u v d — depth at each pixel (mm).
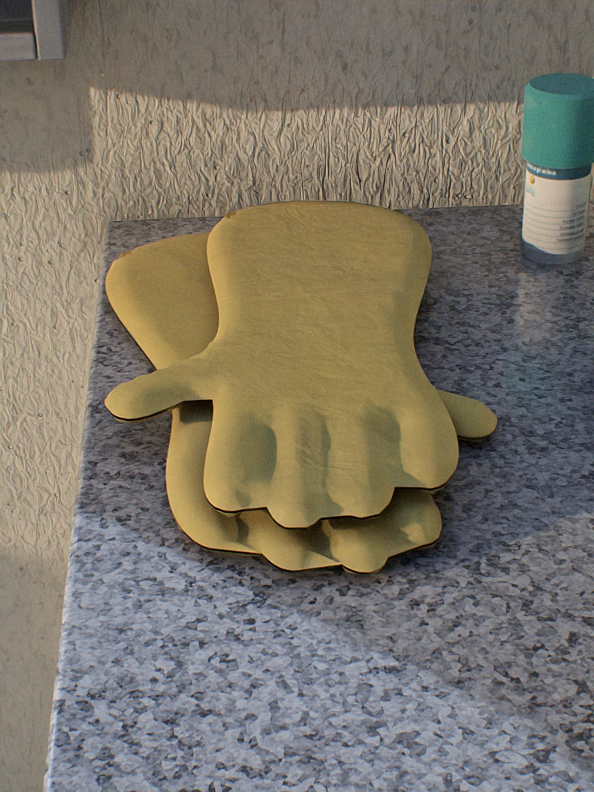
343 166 847
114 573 548
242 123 830
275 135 835
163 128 828
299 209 799
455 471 607
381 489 554
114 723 477
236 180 846
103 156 833
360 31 809
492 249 804
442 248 806
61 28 703
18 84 810
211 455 578
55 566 967
